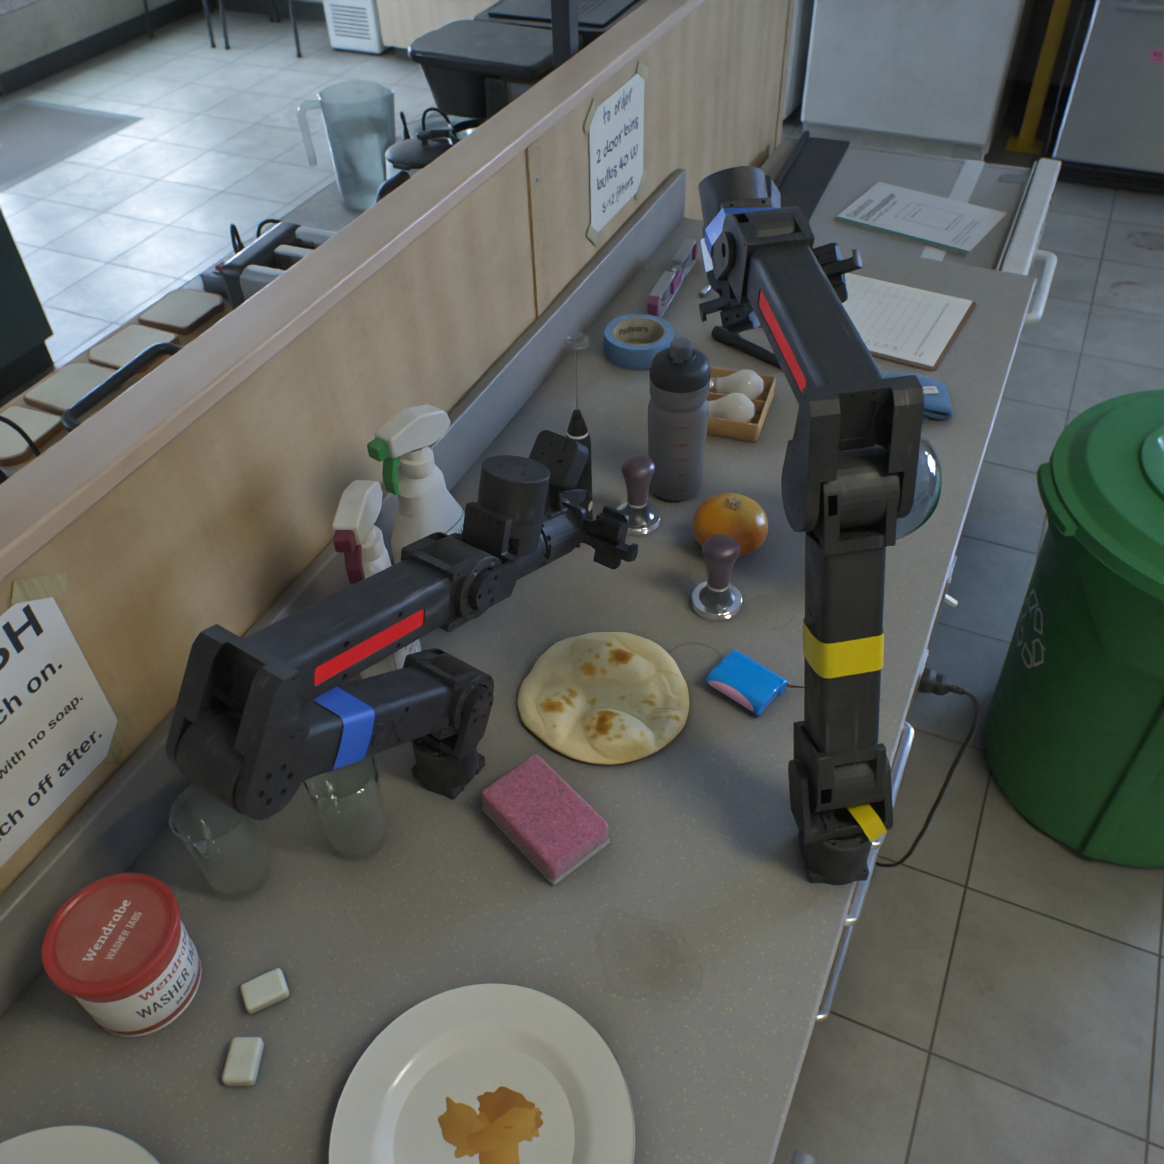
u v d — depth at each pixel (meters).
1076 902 1.915
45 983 0.911
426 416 1.062
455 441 1.358
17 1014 0.892
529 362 1.500
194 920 0.949
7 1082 0.851
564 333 1.586
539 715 1.091
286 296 1.051
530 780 1.007
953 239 2.023
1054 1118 1.652
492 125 1.362
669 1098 0.825
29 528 0.802
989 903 1.920
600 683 1.123
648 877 0.966
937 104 4.121
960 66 4.002
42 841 0.909
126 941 0.836
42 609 0.836
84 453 0.869
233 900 0.963
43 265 3.879
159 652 0.980
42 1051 0.868
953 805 2.073
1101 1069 1.703
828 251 1.045
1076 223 3.858
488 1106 0.820
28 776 0.871
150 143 4.707
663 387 1.234
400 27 5.235
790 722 1.090
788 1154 1.627
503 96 1.705
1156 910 1.899
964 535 2.645
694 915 0.937
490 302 1.391
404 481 1.099
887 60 4.097
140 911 0.854
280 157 4.544
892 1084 1.697
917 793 2.096
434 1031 0.853
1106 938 1.864
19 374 3.274
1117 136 3.888
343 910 0.952
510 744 1.081
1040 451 2.883
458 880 0.970
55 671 0.866
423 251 1.207
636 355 1.563
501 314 1.430
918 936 1.878
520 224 1.409
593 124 1.528
